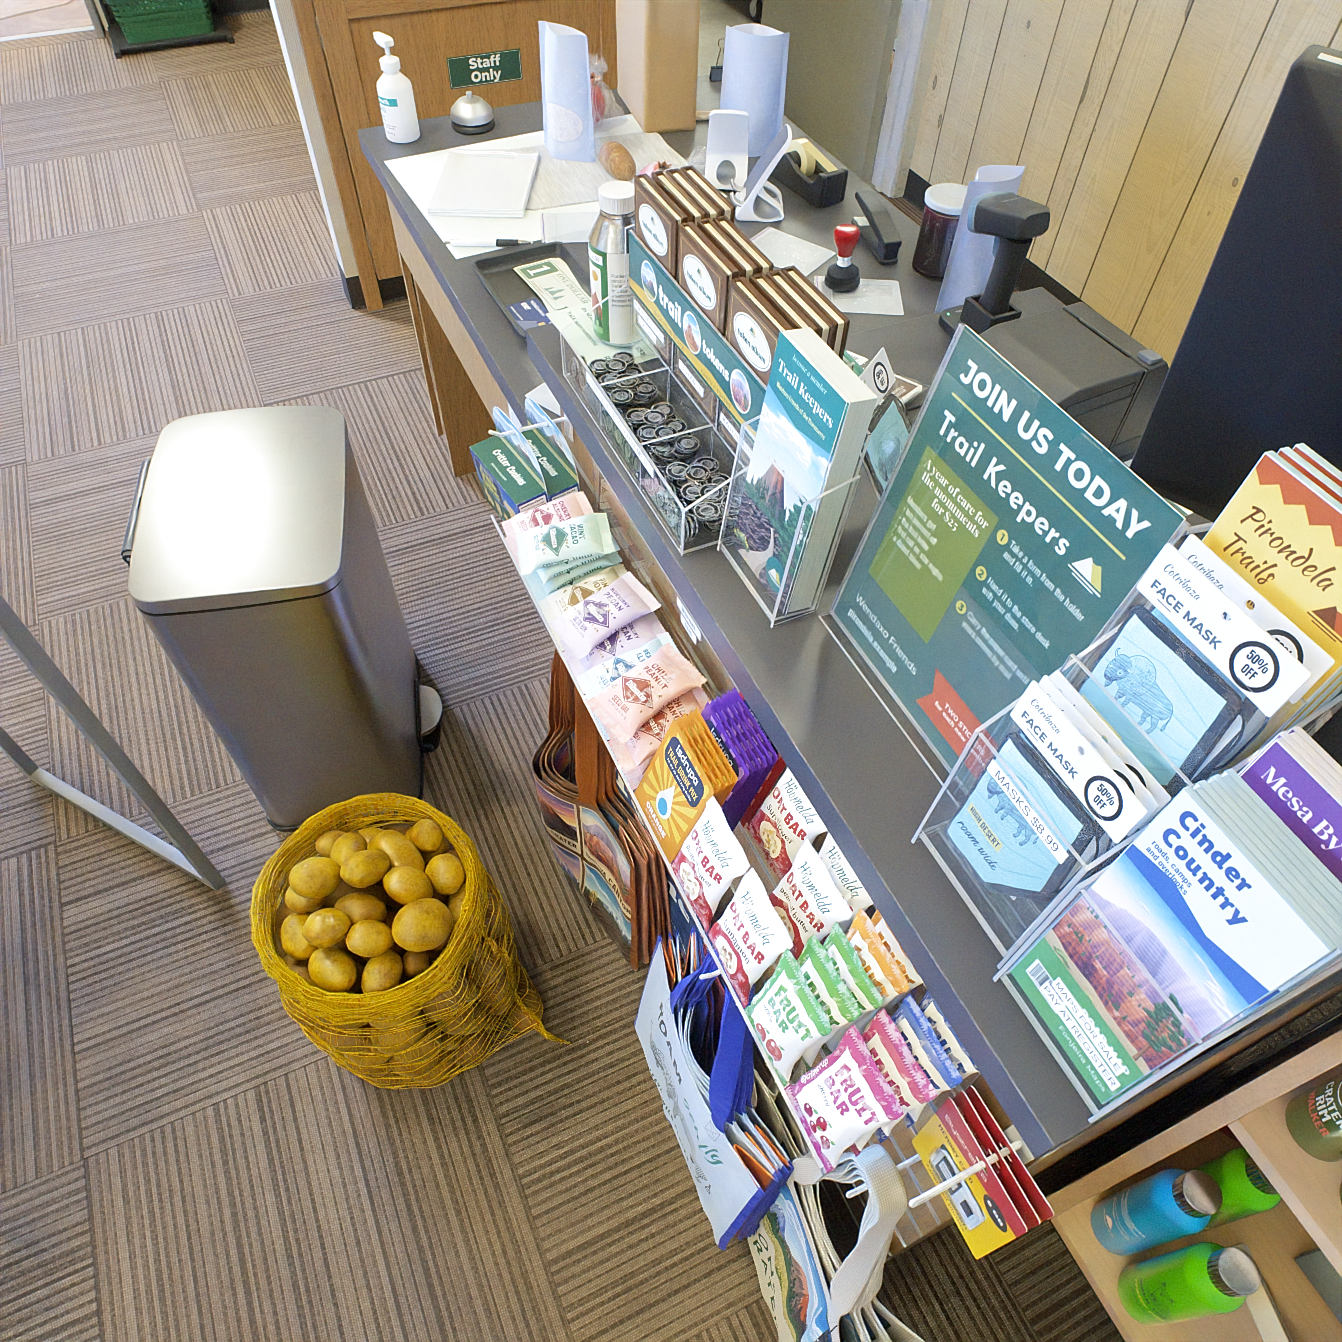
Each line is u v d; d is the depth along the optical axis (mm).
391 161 1711
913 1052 706
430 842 1366
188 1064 1539
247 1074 1533
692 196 904
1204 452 680
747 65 1652
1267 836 468
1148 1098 769
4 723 1934
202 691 1460
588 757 1351
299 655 1435
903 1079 695
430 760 1911
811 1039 720
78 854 1761
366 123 2478
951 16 2965
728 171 1689
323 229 3188
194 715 1961
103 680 2009
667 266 923
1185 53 2319
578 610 1024
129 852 1767
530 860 1782
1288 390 585
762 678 812
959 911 686
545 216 1598
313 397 2624
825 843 805
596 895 1610
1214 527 535
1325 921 440
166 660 2046
